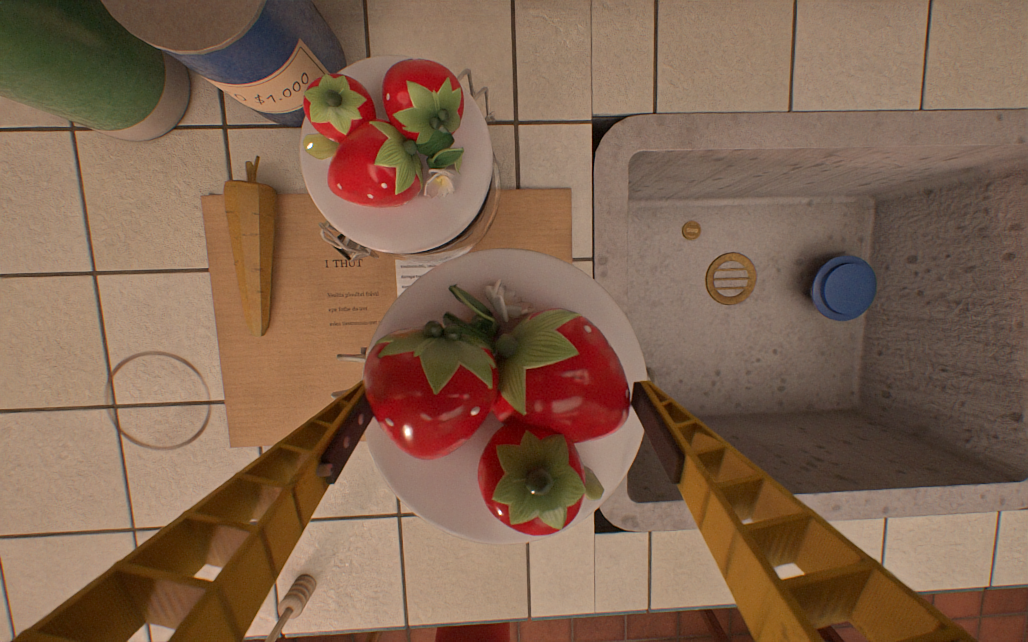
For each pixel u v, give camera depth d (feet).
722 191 1.461
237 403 1.026
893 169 1.248
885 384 1.582
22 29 0.621
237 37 0.635
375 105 0.616
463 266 0.424
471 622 1.157
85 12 0.700
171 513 1.067
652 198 1.537
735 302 1.624
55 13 0.654
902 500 1.156
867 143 1.031
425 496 0.380
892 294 1.541
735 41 0.994
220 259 0.983
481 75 0.976
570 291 0.439
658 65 0.993
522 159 1.002
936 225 1.385
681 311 1.625
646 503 1.121
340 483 1.079
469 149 0.632
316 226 0.985
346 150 0.525
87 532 1.067
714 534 0.231
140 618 0.195
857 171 1.258
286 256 0.990
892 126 1.029
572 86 0.988
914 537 1.181
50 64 0.676
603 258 1.034
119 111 0.824
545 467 0.296
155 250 0.987
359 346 1.024
